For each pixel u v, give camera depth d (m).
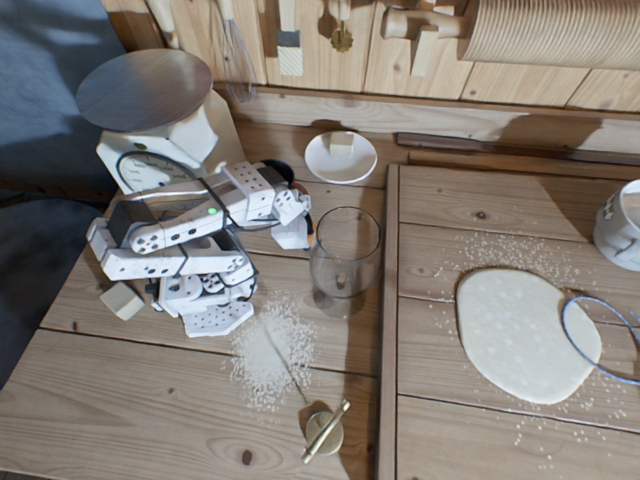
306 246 0.469
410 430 0.379
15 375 0.436
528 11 0.342
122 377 0.432
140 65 0.458
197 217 0.287
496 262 0.487
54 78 0.663
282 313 0.474
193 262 0.322
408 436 0.376
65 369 0.438
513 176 0.572
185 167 0.462
